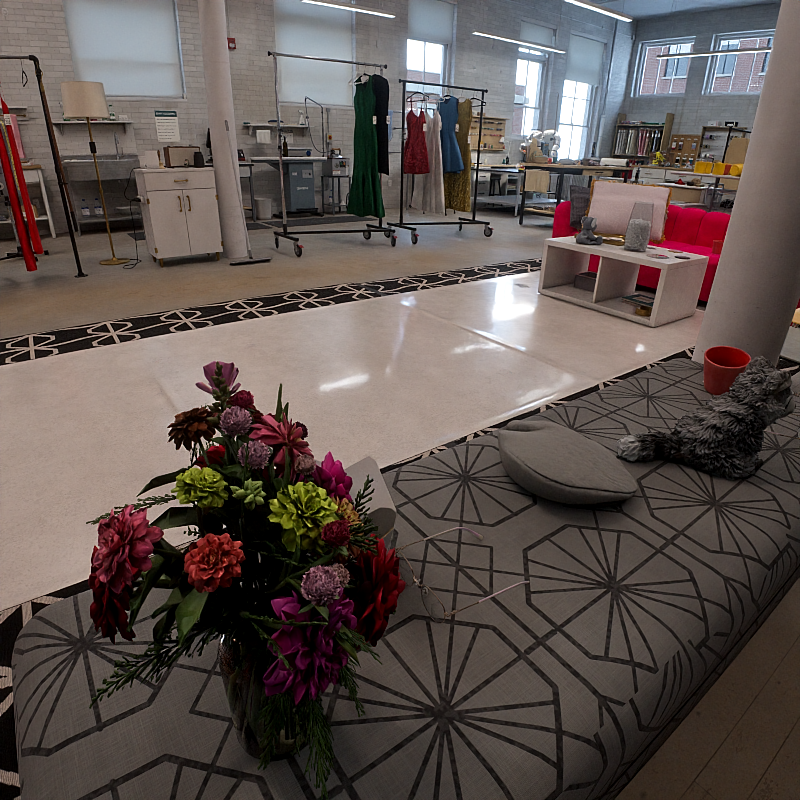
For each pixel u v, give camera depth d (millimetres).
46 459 1780
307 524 320
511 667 574
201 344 2847
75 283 4093
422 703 534
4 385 2324
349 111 8293
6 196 4720
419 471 925
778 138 1219
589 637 613
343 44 7844
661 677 583
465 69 9257
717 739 947
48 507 1541
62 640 587
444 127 5875
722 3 9559
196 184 4500
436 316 3377
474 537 771
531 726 512
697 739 949
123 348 2775
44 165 6184
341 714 522
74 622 612
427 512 820
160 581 382
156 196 4345
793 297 1357
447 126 5835
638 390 1275
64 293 3812
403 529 782
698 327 3340
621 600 667
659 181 9884
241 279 4243
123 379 2408
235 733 500
